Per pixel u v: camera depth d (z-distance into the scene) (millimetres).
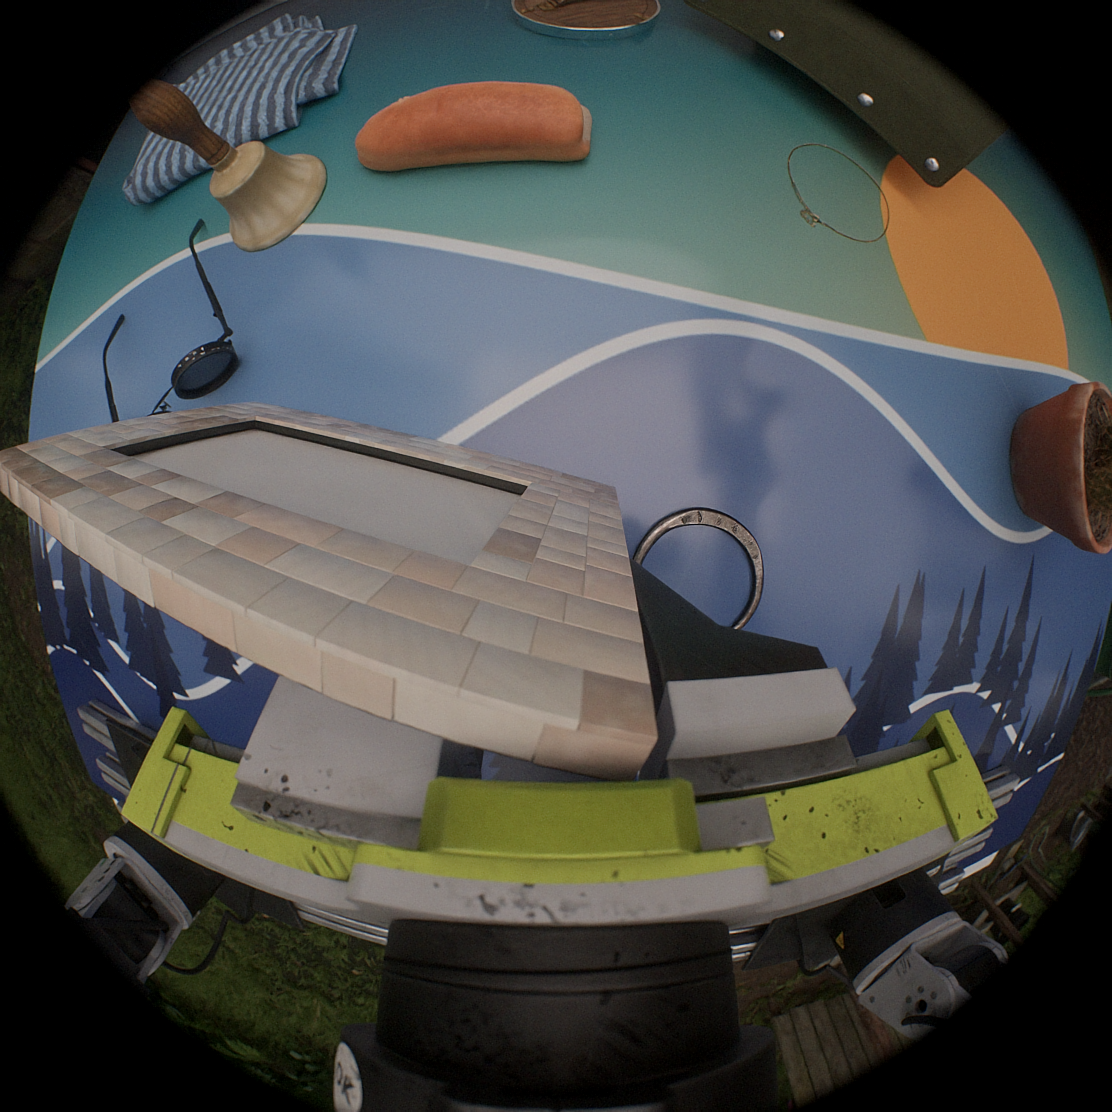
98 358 224
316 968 1498
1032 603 223
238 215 180
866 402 212
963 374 204
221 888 237
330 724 69
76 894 99
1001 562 220
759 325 210
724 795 70
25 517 1144
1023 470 193
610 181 200
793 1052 931
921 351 204
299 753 64
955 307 196
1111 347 173
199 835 54
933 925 141
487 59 183
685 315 211
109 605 256
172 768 63
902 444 214
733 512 226
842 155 184
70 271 209
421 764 65
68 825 1538
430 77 187
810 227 197
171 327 220
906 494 219
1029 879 1009
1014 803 254
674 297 210
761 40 144
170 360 223
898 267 196
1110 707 1090
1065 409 142
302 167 186
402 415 225
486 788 51
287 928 1429
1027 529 215
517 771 253
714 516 221
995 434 208
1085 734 1121
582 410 221
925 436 213
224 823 58
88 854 1545
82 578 254
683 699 75
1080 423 128
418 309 216
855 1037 869
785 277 204
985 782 236
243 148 145
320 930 1389
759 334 211
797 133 184
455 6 169
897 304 201
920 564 224
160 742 67
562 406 221
